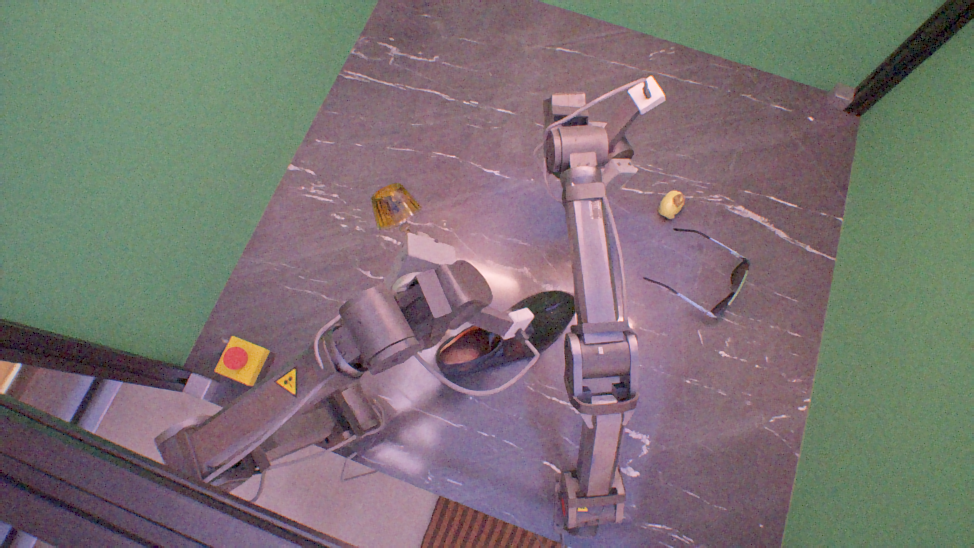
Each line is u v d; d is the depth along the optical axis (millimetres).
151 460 276
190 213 879
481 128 1163
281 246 1079
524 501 944
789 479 959
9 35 518
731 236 1096
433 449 968
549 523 934
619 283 1064
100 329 773
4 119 542
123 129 692
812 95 1198
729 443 976
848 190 1127
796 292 1062
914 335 788
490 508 940
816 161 1149
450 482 952
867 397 844
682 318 1044
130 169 726
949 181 826
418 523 1597
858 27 1035
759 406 996
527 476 957
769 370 1016
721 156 1150
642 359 1020
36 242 626
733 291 1061
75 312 718
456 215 1103
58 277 673
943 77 929
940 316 750
